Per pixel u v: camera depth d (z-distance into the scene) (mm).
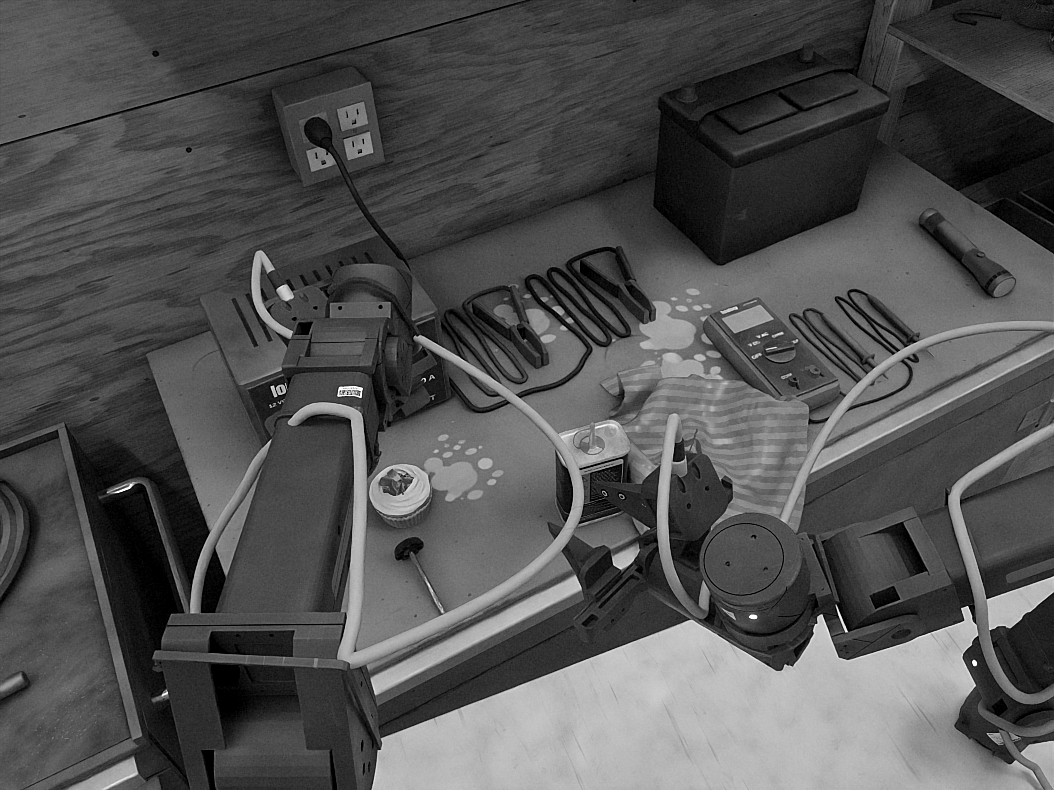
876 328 1157
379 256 1057
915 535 568
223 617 429
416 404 808
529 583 926
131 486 1158
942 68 1480
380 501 951
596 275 1226
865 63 1475
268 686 456
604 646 1130
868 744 824
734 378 1111
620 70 1259
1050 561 548
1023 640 718
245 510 1000
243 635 426
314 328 596
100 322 1119
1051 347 1149
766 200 1209
